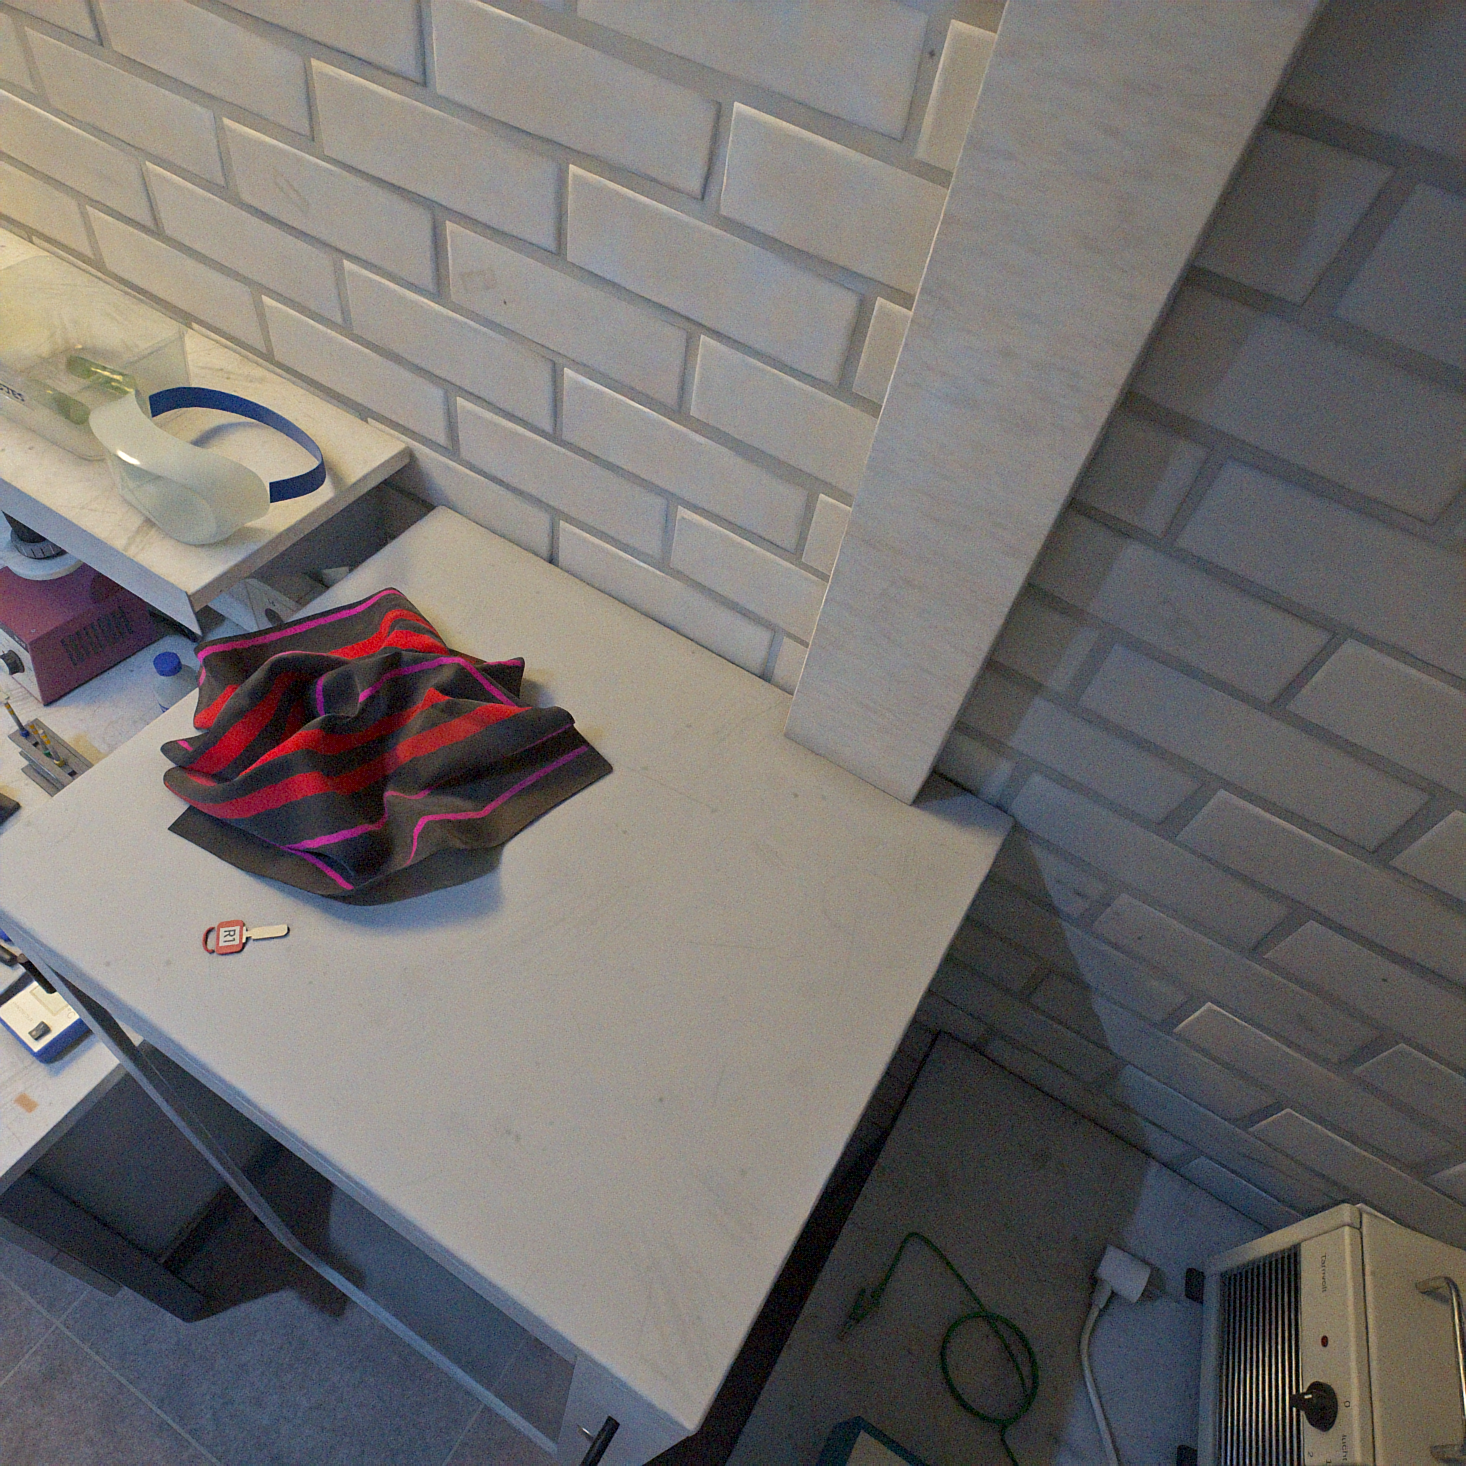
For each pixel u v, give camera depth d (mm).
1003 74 467
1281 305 515
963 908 783
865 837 811
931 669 726
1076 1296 974
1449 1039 762
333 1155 619
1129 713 722
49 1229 1109
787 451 732
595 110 640
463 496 960
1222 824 741
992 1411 907
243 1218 1673
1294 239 491
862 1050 704
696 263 671
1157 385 568
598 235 696
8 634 1226
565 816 786
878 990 733
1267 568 602
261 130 801
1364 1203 942
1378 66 437
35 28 861
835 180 588
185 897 705
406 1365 1581
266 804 707
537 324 779
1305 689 640
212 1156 1141
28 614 1226
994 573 646
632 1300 593
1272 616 620
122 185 930
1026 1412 910
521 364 812
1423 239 467
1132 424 590
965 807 842
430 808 741
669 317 714
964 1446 888
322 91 740
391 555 927
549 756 814
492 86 666
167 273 981
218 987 670
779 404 710
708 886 765
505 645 881
